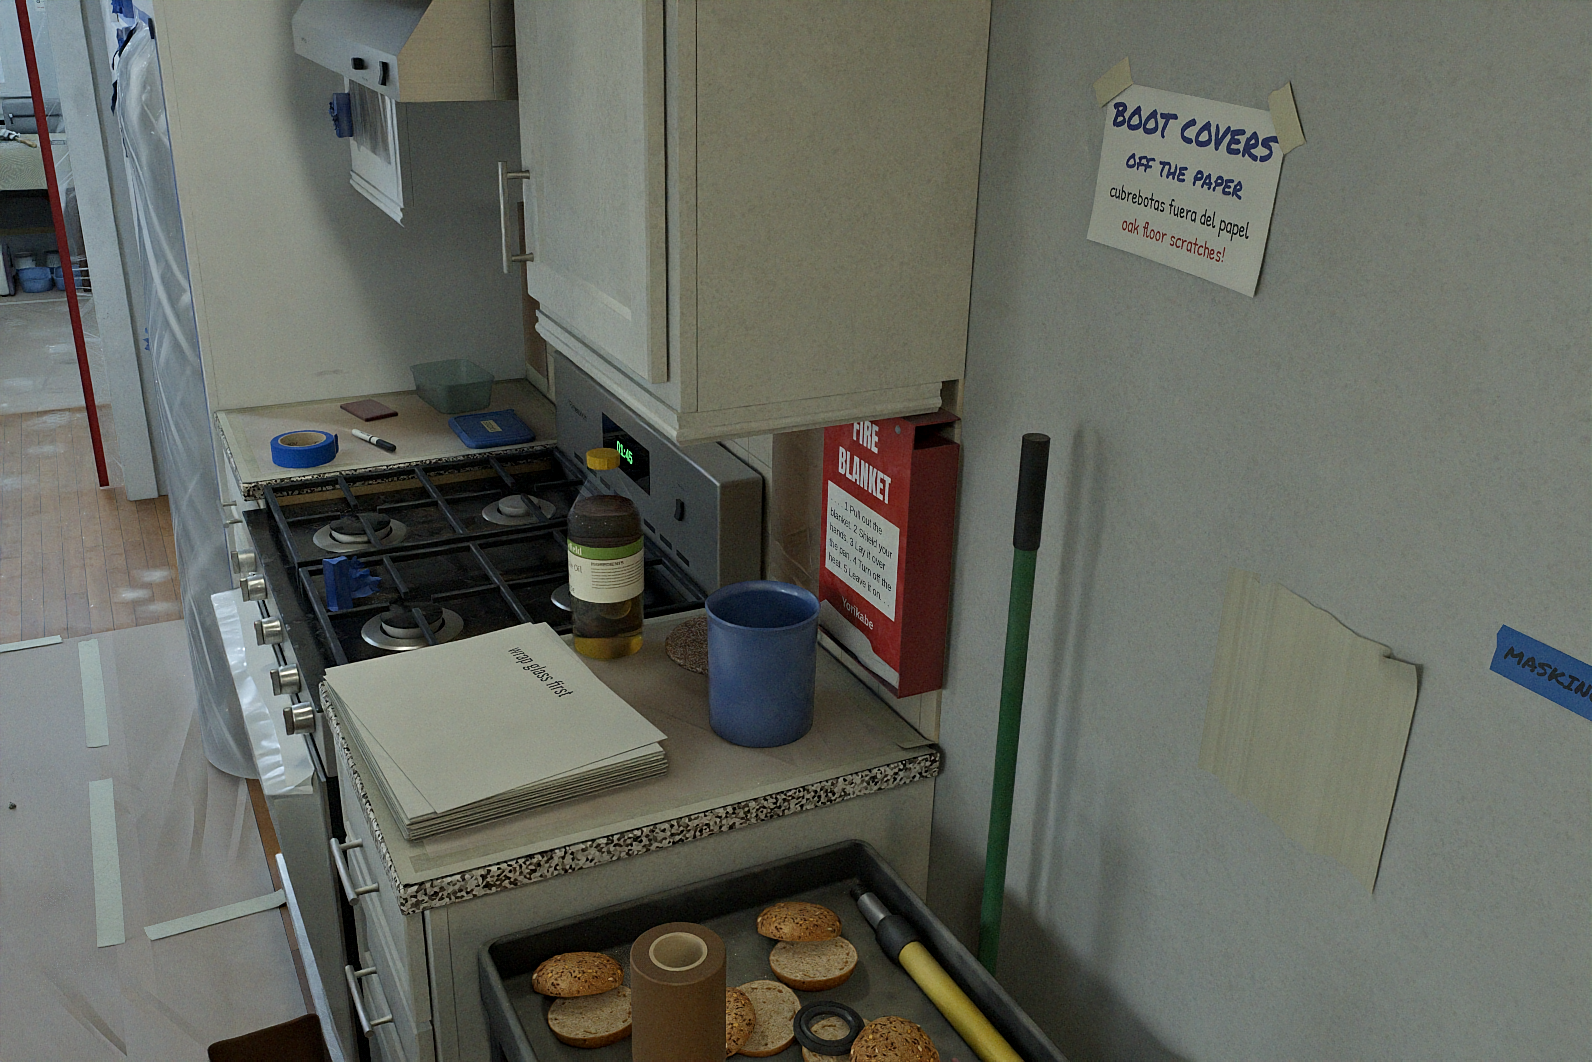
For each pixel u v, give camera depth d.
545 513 2.463
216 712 3.153
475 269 2.945
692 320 1.360
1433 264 0.979
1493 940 1.020
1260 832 1.222
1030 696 1.510
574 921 1.494
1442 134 0.957
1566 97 0.874
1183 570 1.260
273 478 2.468
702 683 1.825
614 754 1.601
